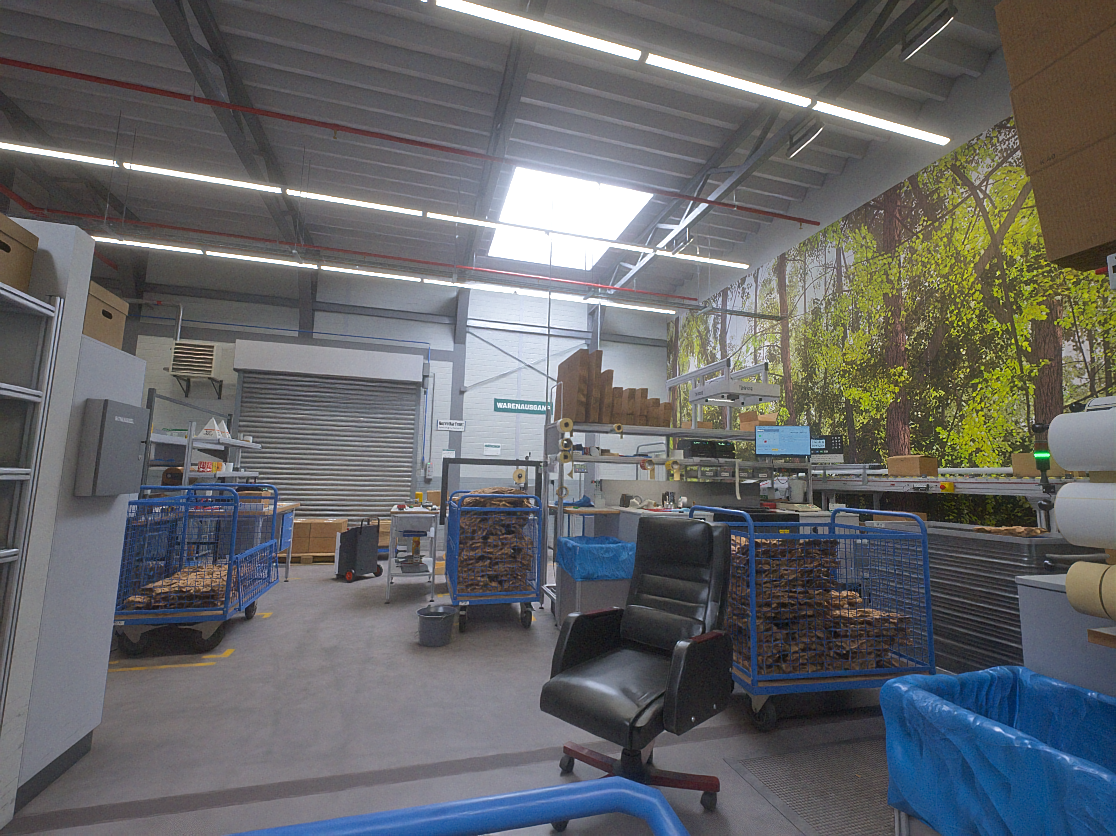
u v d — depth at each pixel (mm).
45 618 1888
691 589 2254
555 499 9035
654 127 5283
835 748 2381
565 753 2172
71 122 5412
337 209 7236
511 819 380
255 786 2003
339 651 3544
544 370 9244
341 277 8417
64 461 1941
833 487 5093
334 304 8331
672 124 5311
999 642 2644
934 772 1173
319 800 1928
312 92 4929
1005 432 4149
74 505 2013
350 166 6156
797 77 4457
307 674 3127
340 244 8156
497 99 5082
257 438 7721
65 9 4123
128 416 2219
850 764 2248
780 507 4933
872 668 2715
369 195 6793
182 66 4632
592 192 7233
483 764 2196
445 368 8738
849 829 1822
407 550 8133
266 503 4858
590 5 4052
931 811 1172
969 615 2800
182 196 6973
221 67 4459
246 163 5170
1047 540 2576
